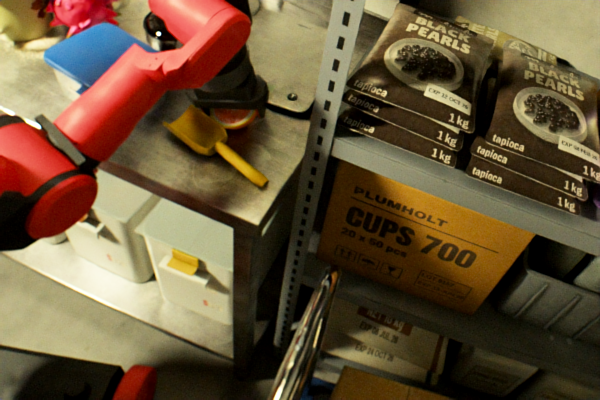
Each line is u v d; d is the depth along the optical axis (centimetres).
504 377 116.6
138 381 92.3
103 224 93.1
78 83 63.7
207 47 53.7
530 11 103.3
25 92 67.1
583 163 67.5
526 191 70.6
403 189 78.6
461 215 79.8
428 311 95.8
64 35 78.2
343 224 87.2
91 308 113.0
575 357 98.6
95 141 48.0
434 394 90.1
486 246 83.5
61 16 74.6
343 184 80.6
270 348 123.2
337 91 62.8
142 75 51.3
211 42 53.9
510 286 95.3
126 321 114.2
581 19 102.4
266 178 71.1
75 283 103.6
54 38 76.9
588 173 66.8
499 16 105.3
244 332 94.4
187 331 106.0
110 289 105.9
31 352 88.1
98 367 90.8
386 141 68.6
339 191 81.9
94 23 78.3
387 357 118.0
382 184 78.8
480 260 86.2
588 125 73.4
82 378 86.8
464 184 70.1
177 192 65.7
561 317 97.2
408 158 70.2
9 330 101.4
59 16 74.6
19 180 41.1
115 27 73.4
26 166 42.0
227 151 70.4
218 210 66.2
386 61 68.2
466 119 66.4
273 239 114.0
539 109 71.4
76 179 43.9
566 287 89.3
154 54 51.9
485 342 95.2
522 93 73.3
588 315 94.9
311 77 90.5
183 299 106.1
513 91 73.4
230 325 110.8
